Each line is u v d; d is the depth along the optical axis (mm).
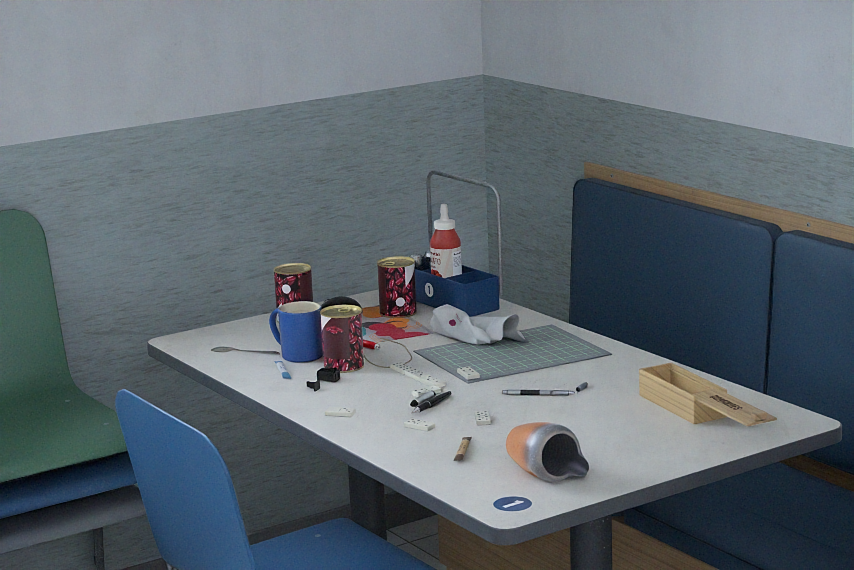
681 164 3895
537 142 4309
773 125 3643
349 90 4247
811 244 3547
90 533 4111
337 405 3217
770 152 3664
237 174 4130
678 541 3392
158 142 4007
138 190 4004
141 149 3988
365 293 3888
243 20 4060
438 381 3293
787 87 3591
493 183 4490
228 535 2952
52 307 3855
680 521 3400
